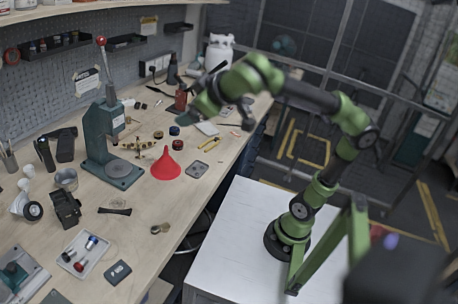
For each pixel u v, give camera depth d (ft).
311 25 10.102
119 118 2.367
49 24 2.545
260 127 5.754
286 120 11.345
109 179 2.640
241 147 3.731
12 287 1.413
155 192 2.709
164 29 4.889
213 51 5.613
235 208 3.197
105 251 1.982
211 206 6.124
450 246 6.219
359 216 1.289
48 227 2.049
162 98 4.619
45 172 2.600
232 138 3.866
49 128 3.233
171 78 5.074
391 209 6.792
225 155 3.482
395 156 9.827
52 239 1.962
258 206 3.287
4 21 1.493
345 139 1.849
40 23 2.488
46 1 2.146
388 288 0.457
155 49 4.903
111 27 3.565
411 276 0.465
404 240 0.607
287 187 7.579
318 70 5.822
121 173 2.697
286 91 1.339
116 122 2.344
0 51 2.078
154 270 1.970
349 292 0.514
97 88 3.804
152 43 4.730
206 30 6.641
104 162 2.802
